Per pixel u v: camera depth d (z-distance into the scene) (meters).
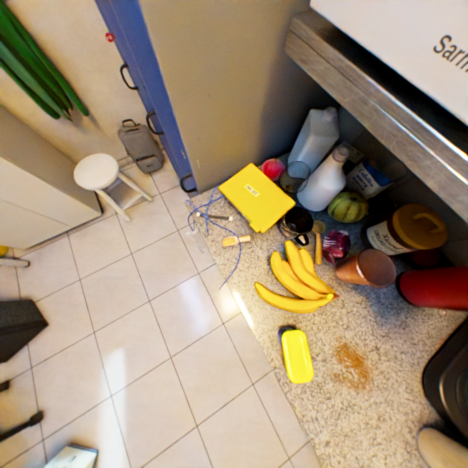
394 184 0.533
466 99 0.126
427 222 0.397
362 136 0.550
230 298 1.285
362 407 0.383
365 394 0.391
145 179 1.611
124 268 1.339
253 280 0.469
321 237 0.514
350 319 0.442
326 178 0.419
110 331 1.196
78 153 1.371
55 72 0.878
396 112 0.165
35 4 0.771
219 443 1.019
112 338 1.183
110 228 1.444
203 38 0.240
